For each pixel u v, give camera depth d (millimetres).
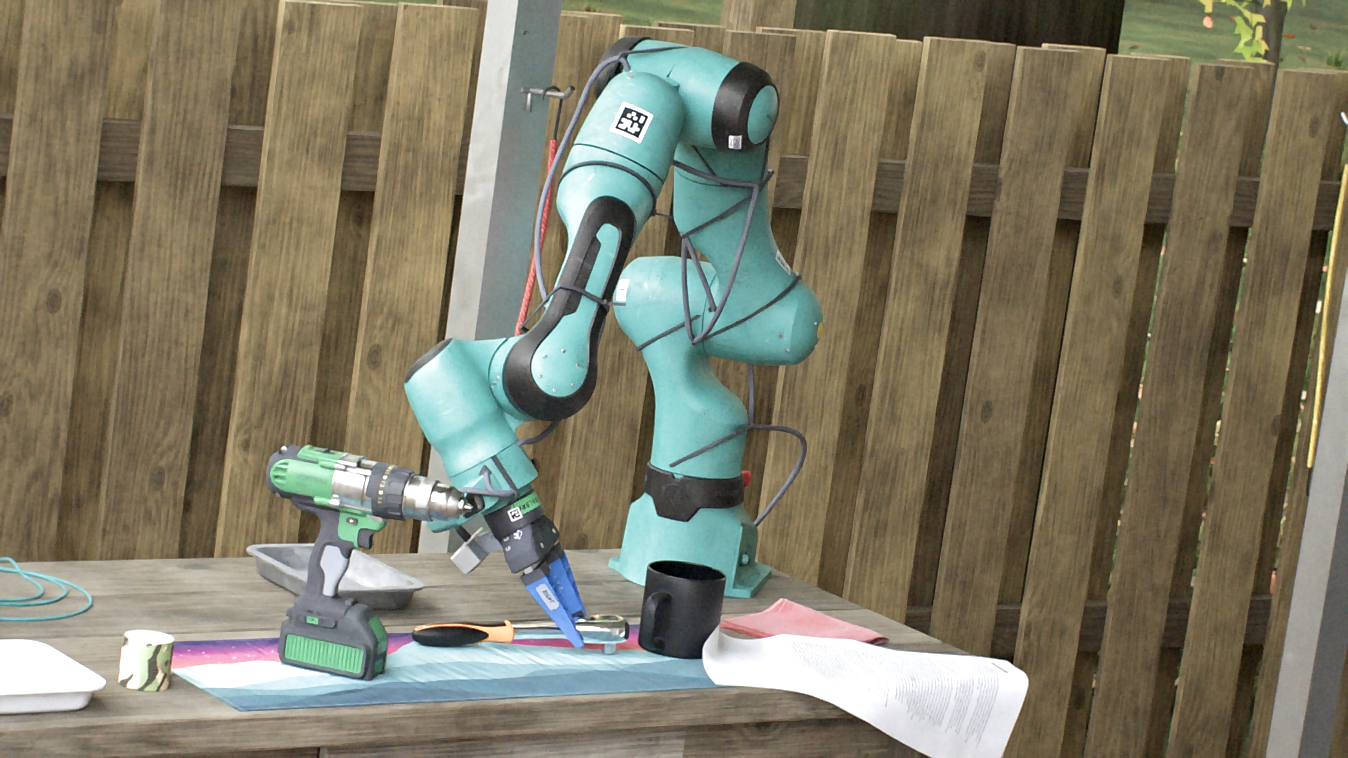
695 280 4699
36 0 5734
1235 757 7634
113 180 5893
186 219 5959
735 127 4444
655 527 4740
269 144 6015
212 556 6184
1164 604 7350
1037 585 7151
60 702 3859
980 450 6998
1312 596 5761
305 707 4004
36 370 5868
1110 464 7268
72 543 6033
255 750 3965
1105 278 7081
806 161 6648
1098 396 7135
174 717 3906
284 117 6019
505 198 4752
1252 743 7576
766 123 4468
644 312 4711
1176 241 7163
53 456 5917
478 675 4222
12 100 5810
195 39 5900
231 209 6066
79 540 6039
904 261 6799
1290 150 7279
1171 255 7163
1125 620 7300
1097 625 7285
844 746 4504
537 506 4349
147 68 5928
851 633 4590
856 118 6668
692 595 4397
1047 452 7107
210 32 5913
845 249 6717
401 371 6246
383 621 4400
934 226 6821
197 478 6137
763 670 4415
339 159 6093
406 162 6165
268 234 6049
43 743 3818
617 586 4723
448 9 6148
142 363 5970
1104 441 7168
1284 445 7522
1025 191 6924
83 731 3841
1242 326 7308
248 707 3975
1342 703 7694
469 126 6286
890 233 6840
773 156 6583
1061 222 7065
